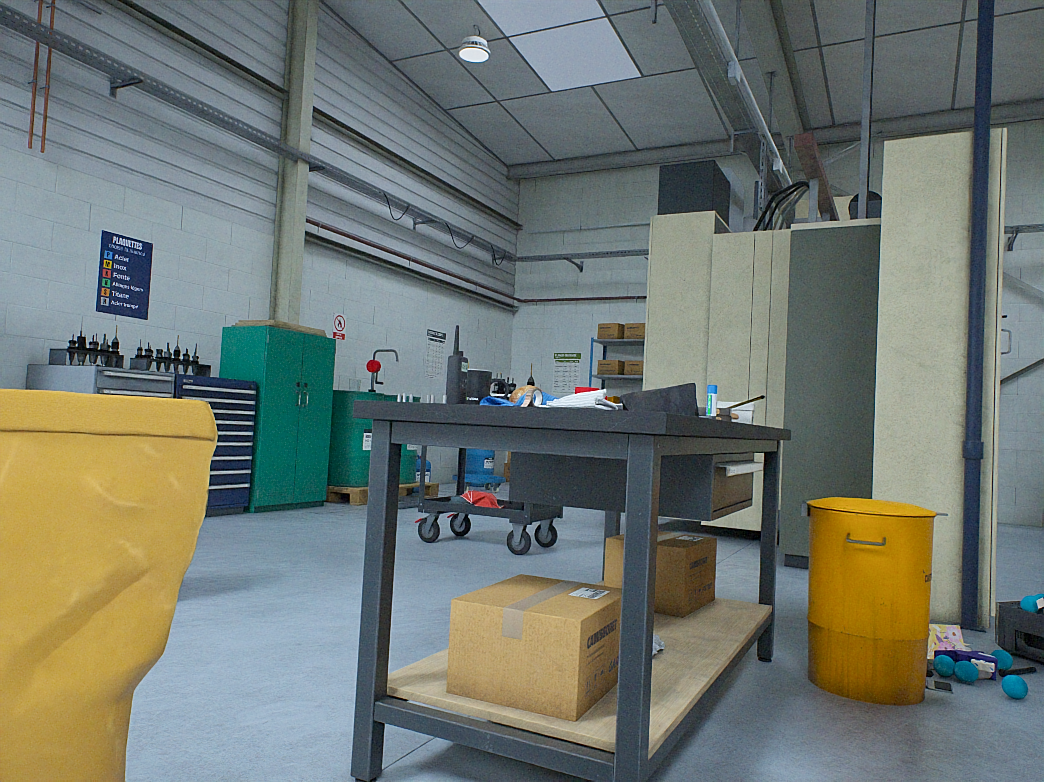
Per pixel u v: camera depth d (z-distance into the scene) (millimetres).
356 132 7909
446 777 1694
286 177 7078
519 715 1545
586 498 1969
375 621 1641
